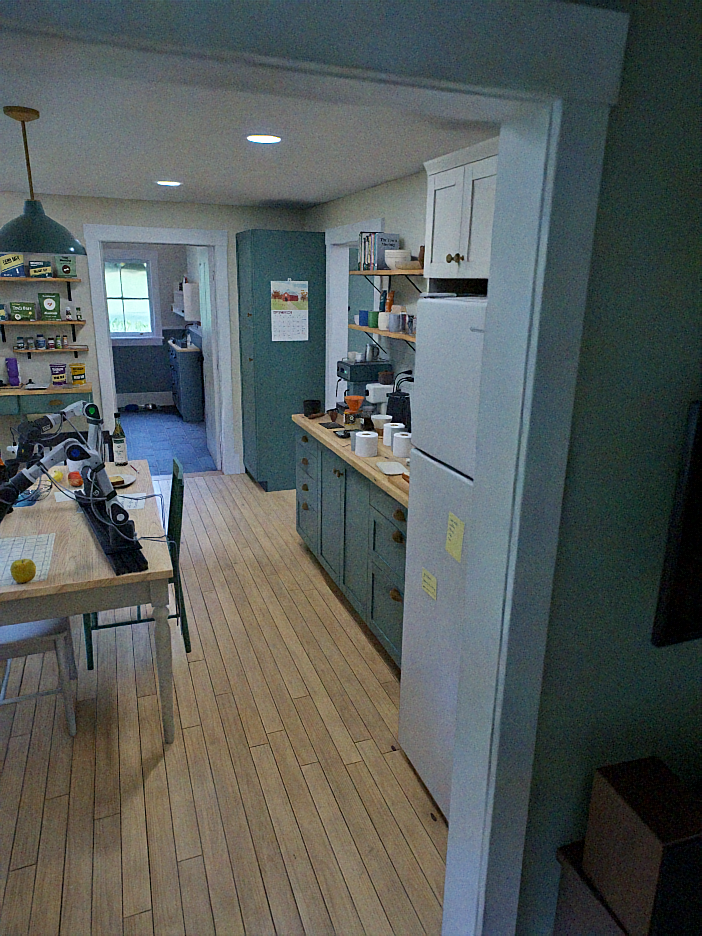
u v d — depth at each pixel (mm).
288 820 2139
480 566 1243
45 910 1837
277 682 2859
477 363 1688
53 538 2499
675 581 1064
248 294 5058
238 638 3201
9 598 2086
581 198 990
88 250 4977
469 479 1794
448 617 1963
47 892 1889
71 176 3925
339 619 3394
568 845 1334
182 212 5154
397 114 2305
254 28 768
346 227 4520
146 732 2538
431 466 1986
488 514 1200
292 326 5082
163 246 8425
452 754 2017
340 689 2817
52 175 3906
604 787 1192
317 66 810
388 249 3668
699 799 1150
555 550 1166
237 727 2571
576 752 1365
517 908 1434
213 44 758
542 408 1071
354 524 3218
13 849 2026
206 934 1773
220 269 5353
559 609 1236
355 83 859
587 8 906
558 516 1147
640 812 1119
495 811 1297
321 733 2545
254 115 2355
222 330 5492
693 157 1064
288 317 5051
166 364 8831
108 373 5266
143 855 2007
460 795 1406
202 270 5946
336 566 3530
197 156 3175
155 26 733
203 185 4173
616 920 1184
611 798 1175
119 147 2999
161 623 2324
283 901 1867
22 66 1869
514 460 1107
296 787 2276
